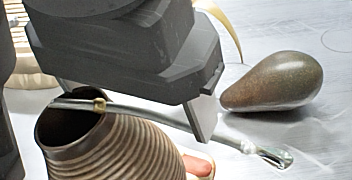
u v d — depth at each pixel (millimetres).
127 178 426
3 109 464
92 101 411
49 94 817
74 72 398
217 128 732
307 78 693
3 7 427
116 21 345
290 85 692
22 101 812
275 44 844
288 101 703
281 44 842
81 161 418
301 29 864
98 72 387
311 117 727
